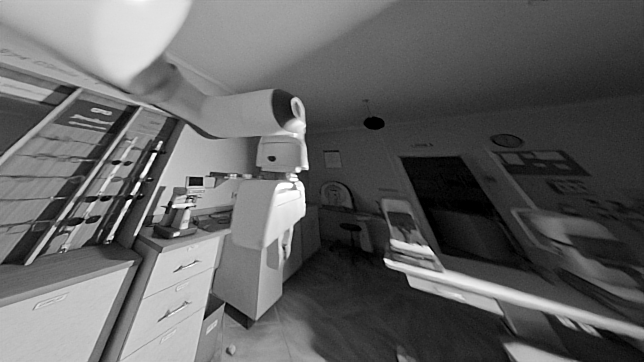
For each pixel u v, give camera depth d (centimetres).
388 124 369.0
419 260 101.0
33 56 89.0
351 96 263.7
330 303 150.7
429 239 247.8
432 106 283.0
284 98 21.0
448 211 327.6
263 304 130.0
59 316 65.4
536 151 240.1
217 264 157.1
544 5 120.7
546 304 73.7
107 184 114.0
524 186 229.8
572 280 85.1
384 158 338.0
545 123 250.9
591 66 176.1
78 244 96.7
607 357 113.9
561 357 67.6
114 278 79.8
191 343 87.1
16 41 103.2
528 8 123.2
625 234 178.8
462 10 127.0
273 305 144.8
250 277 138.2
